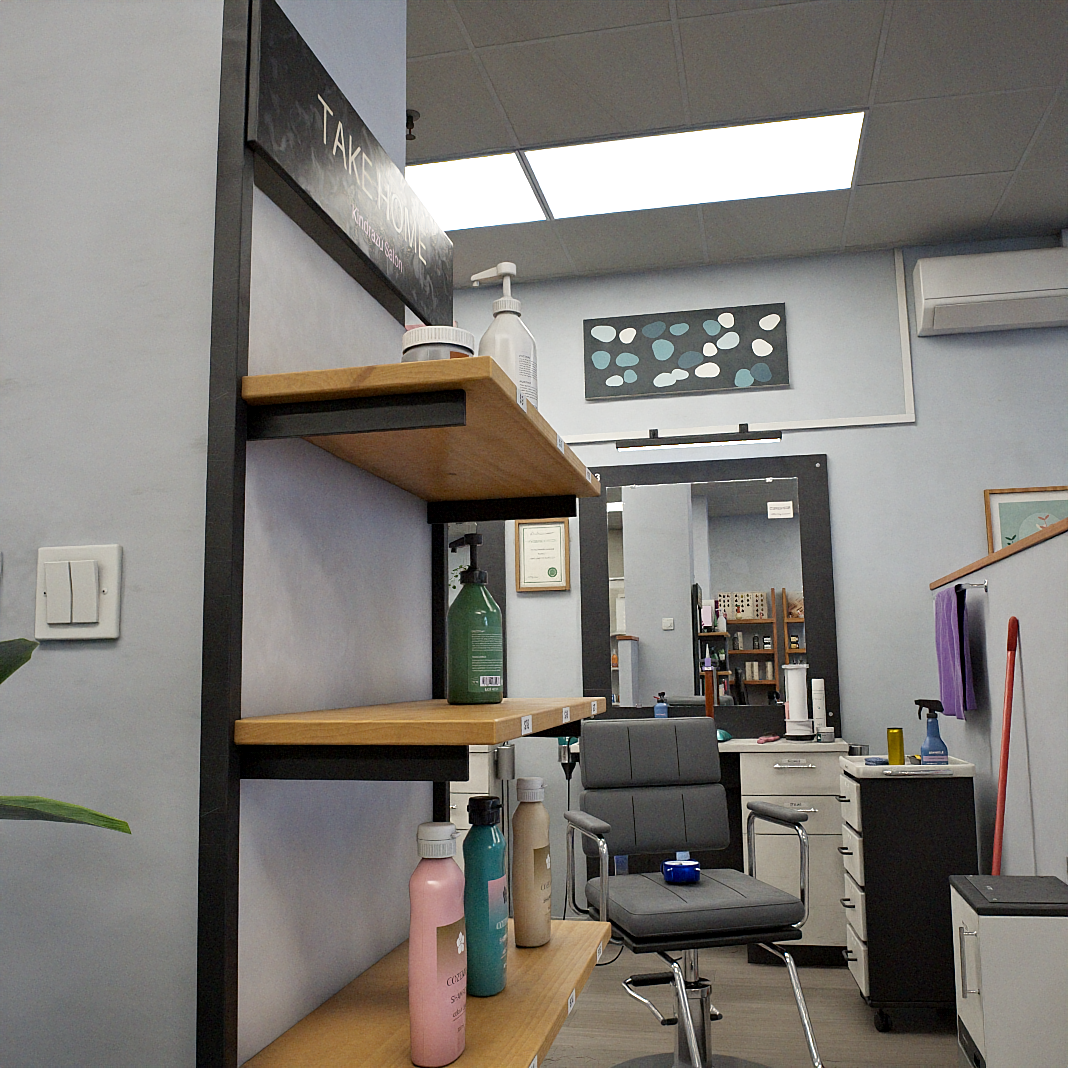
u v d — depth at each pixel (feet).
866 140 11.778
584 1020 11.122
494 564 15.458
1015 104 10.999
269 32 3.042
